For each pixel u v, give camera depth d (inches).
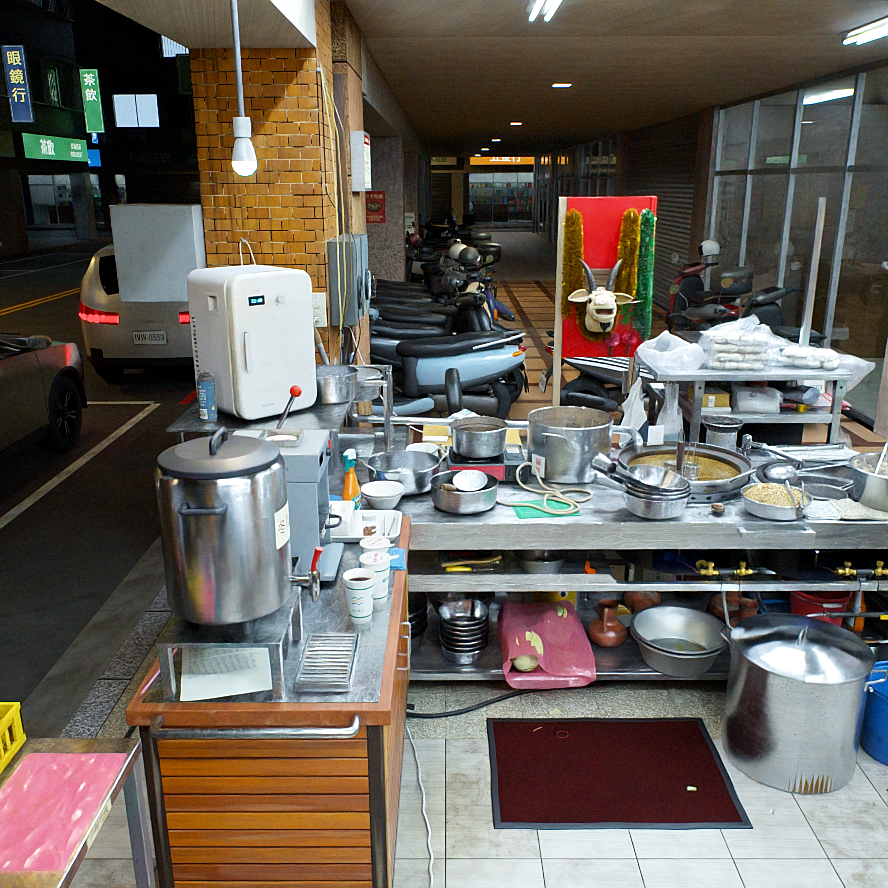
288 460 96.78
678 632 141.15
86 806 62.20
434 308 351.17
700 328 274.62
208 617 76.60
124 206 155.07
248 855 83.39
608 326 173.62
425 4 190.58
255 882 84.42
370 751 79.76
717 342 157.44
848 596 137.58
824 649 115.55
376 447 159.39
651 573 153.56
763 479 140.46
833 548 125.45
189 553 75.01
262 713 77.66
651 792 115.67
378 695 79.60
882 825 109.83
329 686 79.96
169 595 78.75
